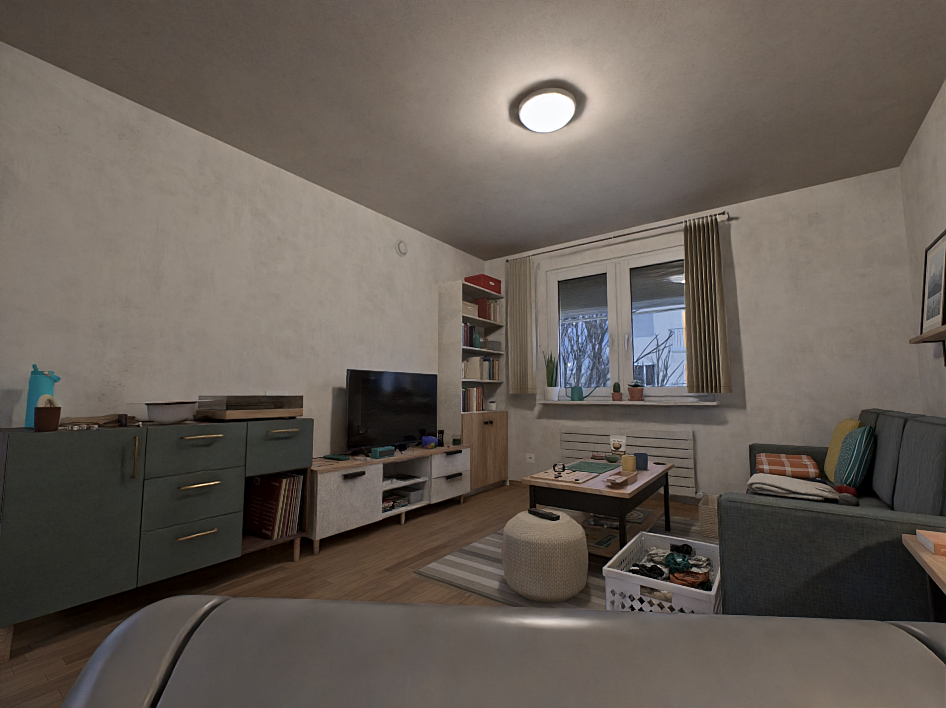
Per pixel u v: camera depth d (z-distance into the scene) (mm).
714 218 3227
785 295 3098
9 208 1788
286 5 1631
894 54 1870
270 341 2682
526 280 4195
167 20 1695
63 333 1903
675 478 3377
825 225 2990
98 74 1979
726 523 1435
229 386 2467
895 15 1677
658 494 3511
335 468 2535
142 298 2149
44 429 1557
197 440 1944
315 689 139
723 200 3270
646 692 133
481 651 145
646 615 161
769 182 2994
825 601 1271
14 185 1804
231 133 2426
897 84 2050
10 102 1807
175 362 2252
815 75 1992
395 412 3289
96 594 1634
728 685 133
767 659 139
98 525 1649
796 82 2036
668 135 2451
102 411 1999
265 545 2192
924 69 1956
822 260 2986
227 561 2366
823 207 3004
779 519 1349
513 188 3076
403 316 3657
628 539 2321
